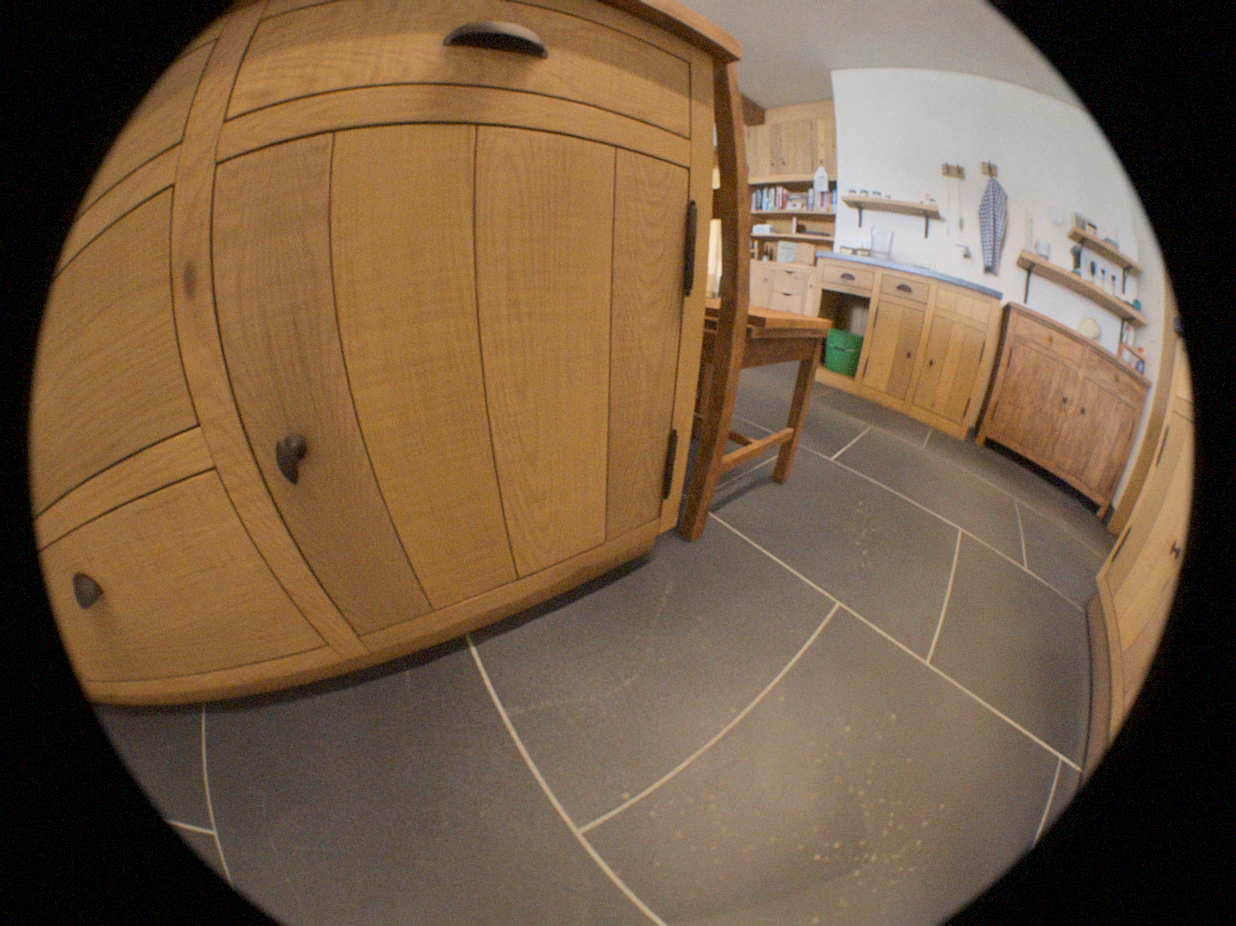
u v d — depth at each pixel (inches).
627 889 6.31
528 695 16.00
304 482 9.26
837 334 73.01
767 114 87.10
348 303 8.27
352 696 13.41
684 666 17.99
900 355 58.85
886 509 31.26
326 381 8.74
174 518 5.60
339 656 12.16
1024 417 37.30
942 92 26.06
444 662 17.14
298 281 6.93
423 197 8.16
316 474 9.48
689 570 25.29
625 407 16.85
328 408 9.08
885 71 35.20
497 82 7.15
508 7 5.17
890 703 13.02
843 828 7.07
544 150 9.46
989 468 39.27
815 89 61.75
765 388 69.68
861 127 53.20
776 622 20.42
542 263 11.55
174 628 5.41
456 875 5.88
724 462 26.60
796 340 26.06
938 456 43.24
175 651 5.25
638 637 19.98
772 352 24.38
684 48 9.24
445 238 9.23
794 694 15.39
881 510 31.16
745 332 21.08
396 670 15.89
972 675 12.03
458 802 9.67
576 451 16.18
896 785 8.06
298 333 7.57
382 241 8.08
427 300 9.81
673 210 13.57
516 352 12.50
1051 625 10.99
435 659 17.21
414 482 12.03
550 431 14.88
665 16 7.15
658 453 19.75
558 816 9.85
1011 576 18.43
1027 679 8.67
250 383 6.98
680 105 10.99
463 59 6.00
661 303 15.48
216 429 6.48
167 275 3.41
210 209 3.71
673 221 13.84
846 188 67.24
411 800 9.03
